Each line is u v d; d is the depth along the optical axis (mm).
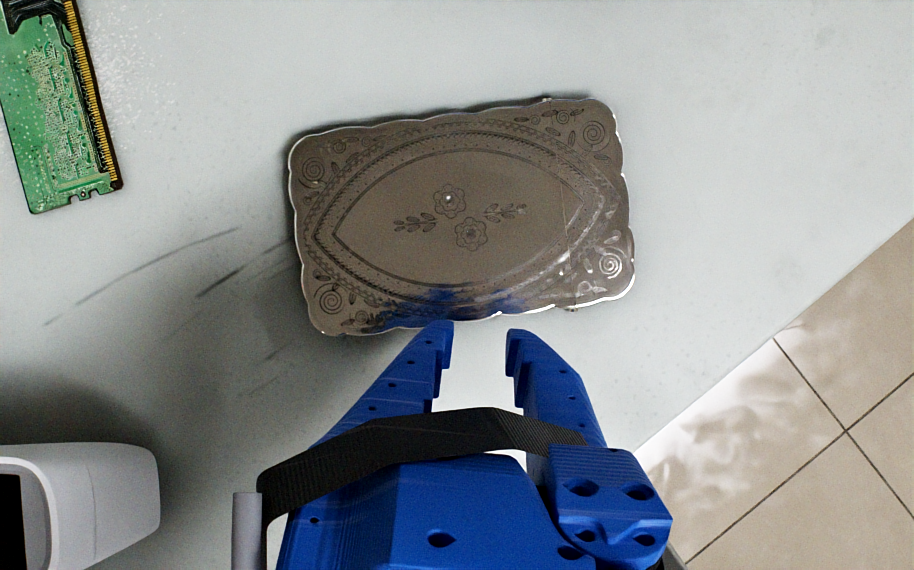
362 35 299
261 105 300
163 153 301
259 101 300
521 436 181
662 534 164
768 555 1216
